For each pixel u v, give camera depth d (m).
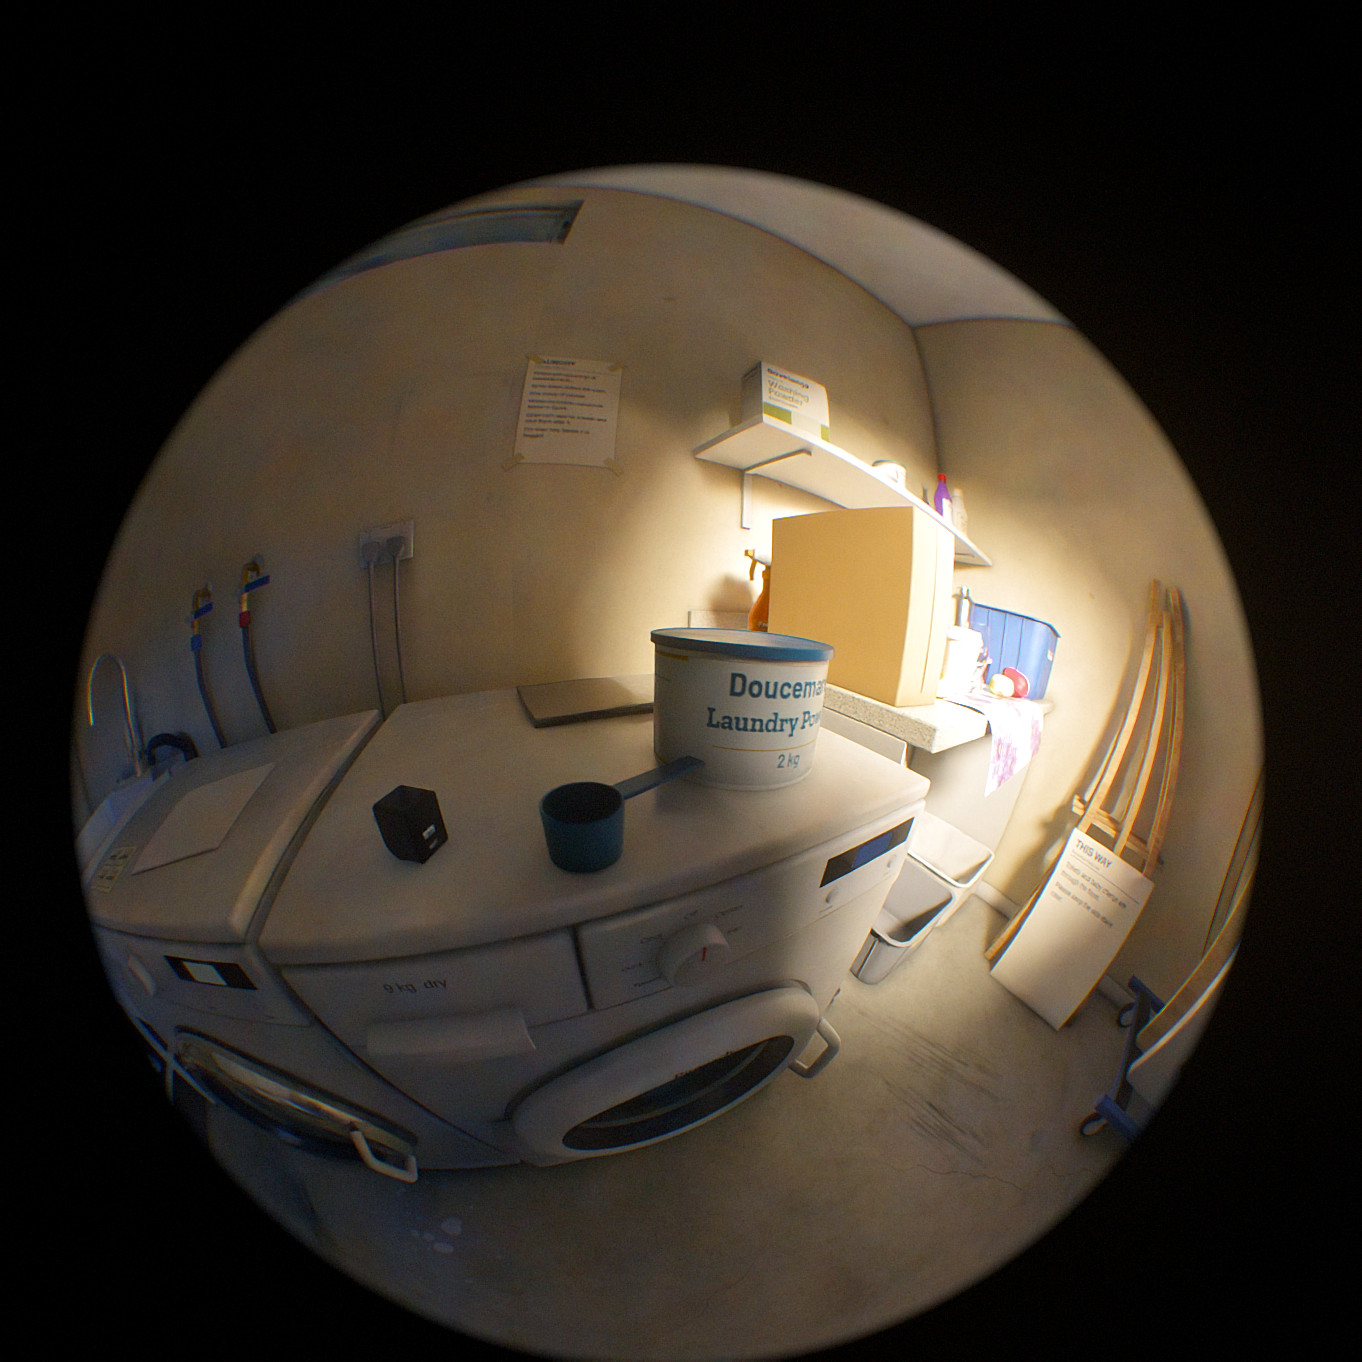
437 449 0.452
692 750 0.317
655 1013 0.285
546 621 0.708
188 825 0.159
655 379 0.544
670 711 0.322
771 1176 0.458
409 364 0.301
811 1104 0.627
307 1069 0.164
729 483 0.733
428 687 0.648
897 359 0.675
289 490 0.312
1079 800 0.742
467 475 0.508
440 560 0.562
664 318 0.448
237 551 0.290
